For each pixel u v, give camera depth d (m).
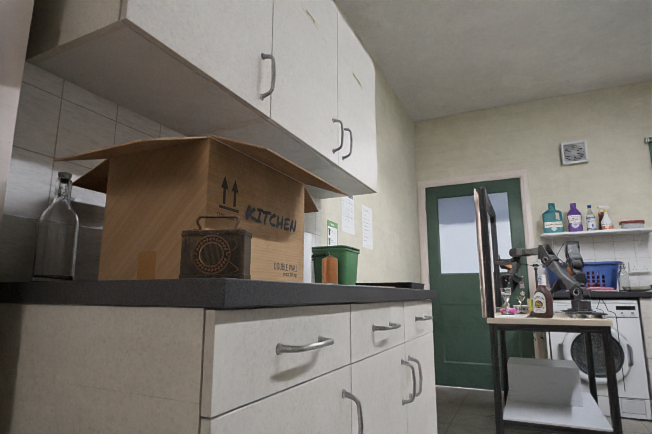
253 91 1.143
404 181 4.005
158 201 0.806
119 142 1.116
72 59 0.906
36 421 0.694
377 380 1.144
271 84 1.165
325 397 0.849
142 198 0.827
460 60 3.398
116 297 0.645
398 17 2.872
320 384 0.834
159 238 0.788
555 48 3.224
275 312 0.705
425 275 4.261
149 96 1.078
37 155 0.919
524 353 3.772
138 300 0.623
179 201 0.781
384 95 3.598
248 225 0.865
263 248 0.909
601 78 3.668
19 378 0.733
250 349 0.633
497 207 4.094
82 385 0.659
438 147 4.440
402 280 3.655
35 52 0.894
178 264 0.756
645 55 3.309
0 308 0.794
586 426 2.060
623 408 2.947
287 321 0.738
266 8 1.242
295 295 0.727
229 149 0.827
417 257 4.254
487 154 4.205
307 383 0.786
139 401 0.600
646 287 3.262
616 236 3.603
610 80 3.701
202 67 0.958
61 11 0.875
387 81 3.726
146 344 0.612
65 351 0.690
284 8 1.346
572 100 3.940
